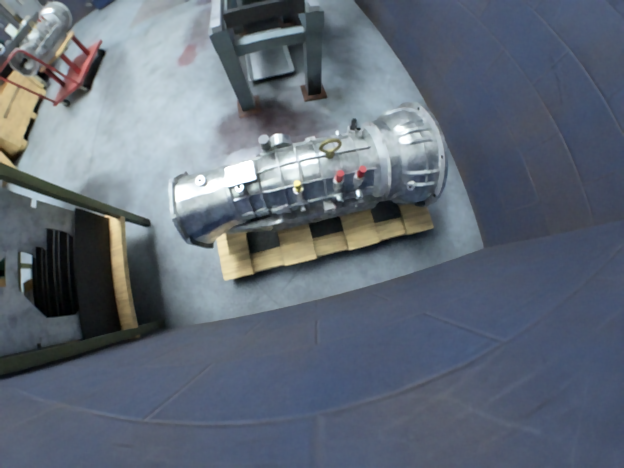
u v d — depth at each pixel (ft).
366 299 2.207
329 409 0.538
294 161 2.012
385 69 3.946
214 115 3.745
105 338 1.871
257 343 1.460
